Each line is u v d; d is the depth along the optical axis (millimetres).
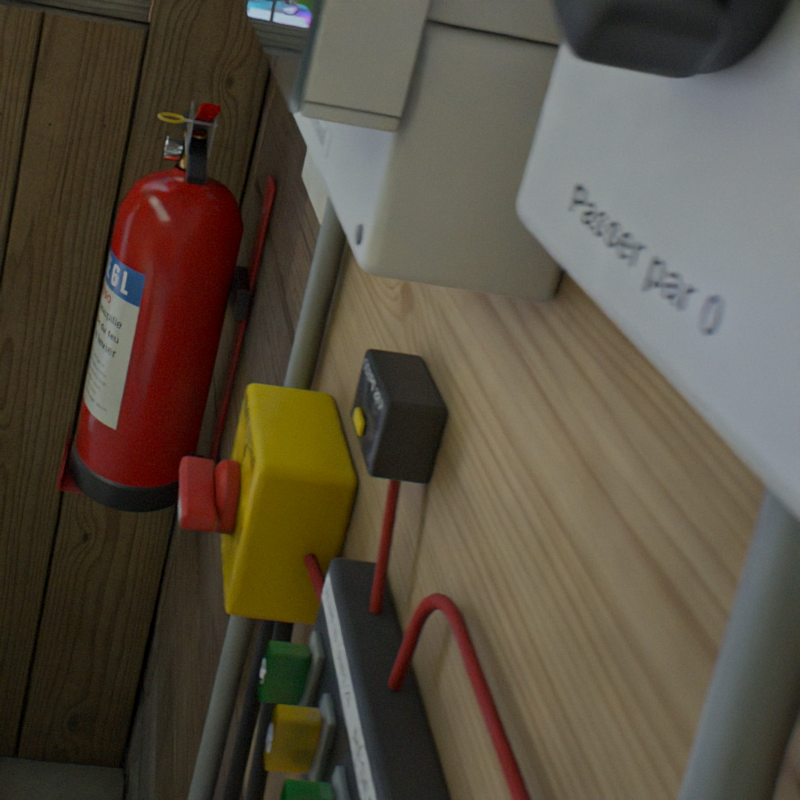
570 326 330
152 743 1299
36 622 1487
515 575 337
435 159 325
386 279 553
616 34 133
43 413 1408
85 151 1323
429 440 424
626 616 269
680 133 164
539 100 323
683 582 247
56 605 1482
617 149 184
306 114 314
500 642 339
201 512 550
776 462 128
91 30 1285
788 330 130
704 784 198
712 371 144
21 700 1518
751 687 189
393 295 534
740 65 151
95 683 1520
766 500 190
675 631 247
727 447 240
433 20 315
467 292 428
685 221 158
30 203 1334
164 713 1234
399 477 427
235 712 825
